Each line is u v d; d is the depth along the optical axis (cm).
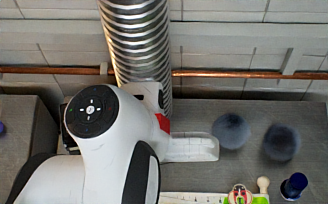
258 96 116.3
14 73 103.2
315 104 103.9
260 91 113.7
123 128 53.1
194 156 71.0
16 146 102.0
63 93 119.9
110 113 52.2
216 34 85.5
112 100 53.0
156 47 71.6
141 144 55.9
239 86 111.8
